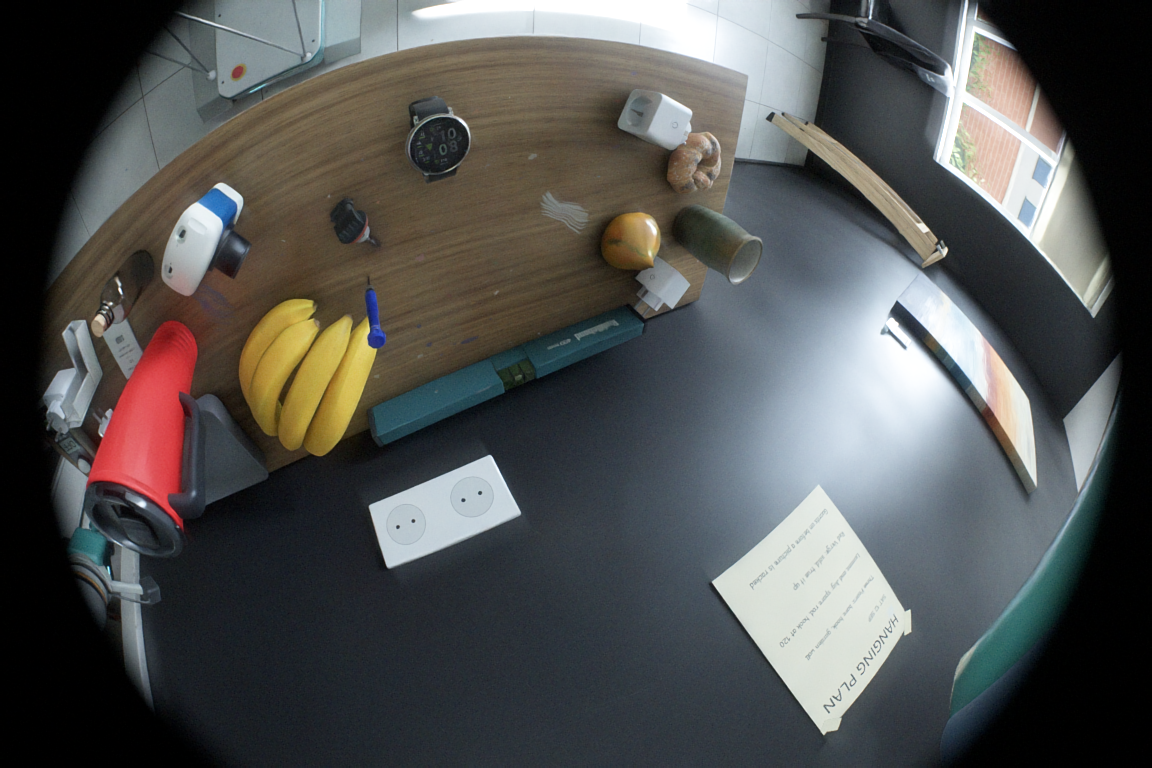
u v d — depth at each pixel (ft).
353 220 0.739
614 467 1.382
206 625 0.557
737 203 3.448
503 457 1.390
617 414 1.549
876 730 0.422
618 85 0.918
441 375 1.439
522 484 1.319
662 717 0.729
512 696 0.783
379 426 1.271
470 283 1.222
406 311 1.149
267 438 1.072
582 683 0.831
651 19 2.729
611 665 0.878
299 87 0.441
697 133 1.177
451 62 0.640
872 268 2.892
